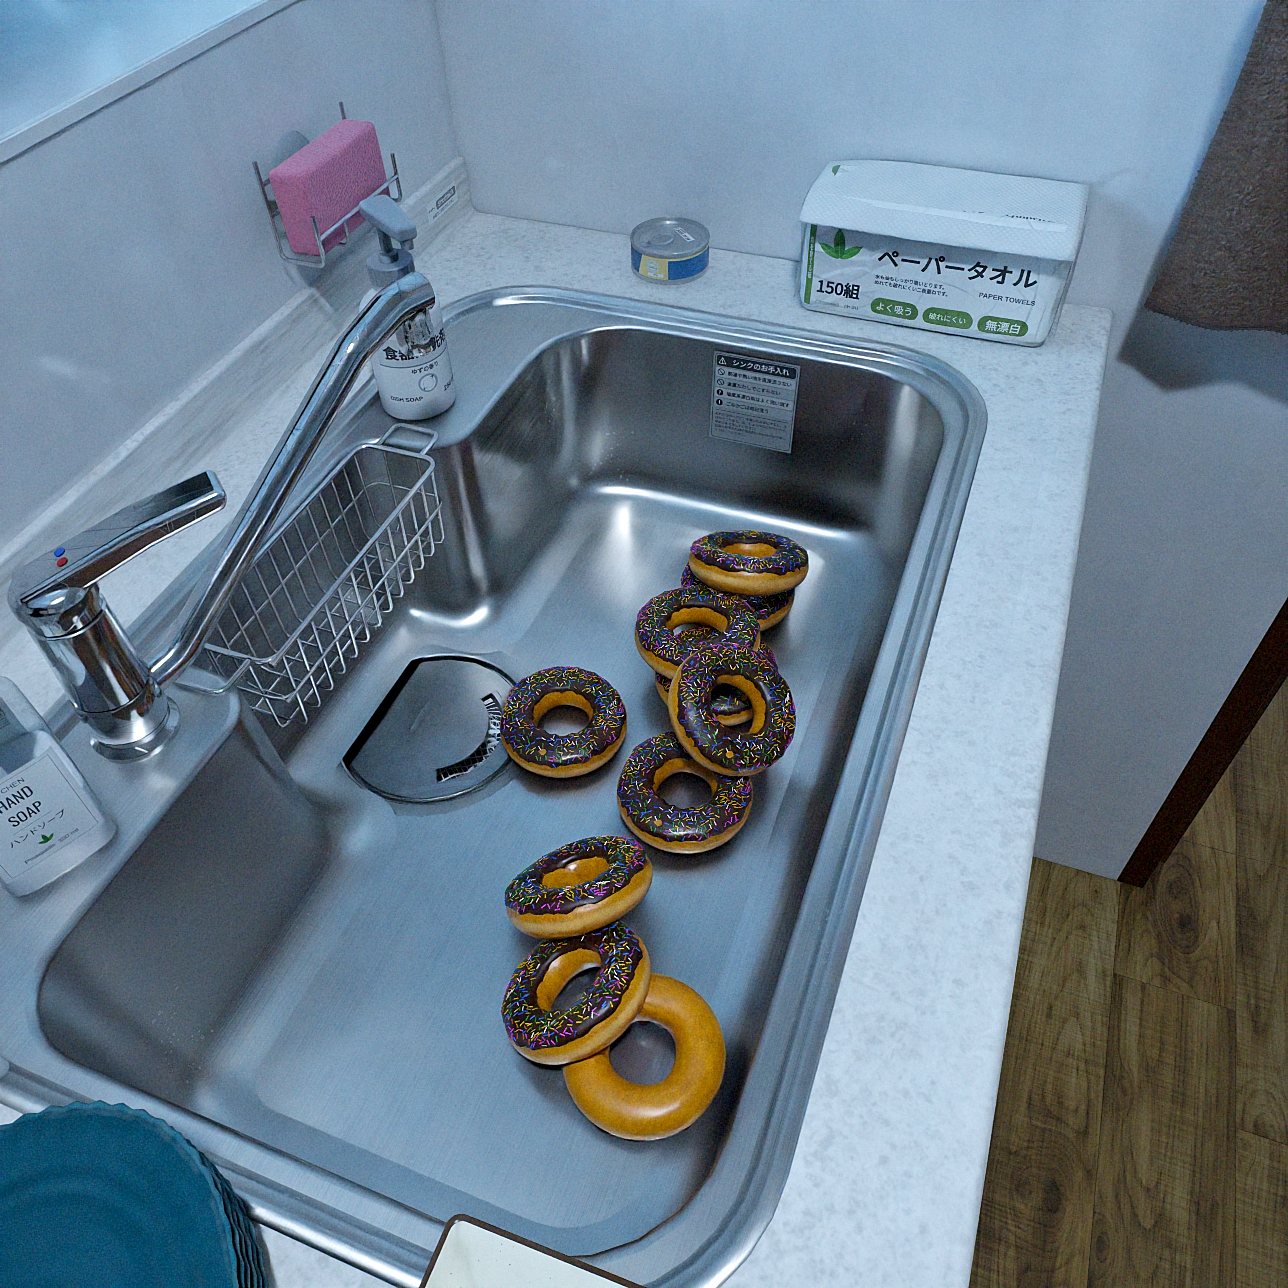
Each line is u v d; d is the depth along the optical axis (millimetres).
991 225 836
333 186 817
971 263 859
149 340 743
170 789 618
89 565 548
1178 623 1149
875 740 627
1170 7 769
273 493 639
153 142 704
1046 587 700
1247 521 1034
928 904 546
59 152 640
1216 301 832
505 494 934
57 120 631
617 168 1012
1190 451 1004
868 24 848
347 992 721
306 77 828
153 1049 643
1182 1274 1166
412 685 915
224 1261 390
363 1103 671
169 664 636
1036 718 625
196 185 749
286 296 870
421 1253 447
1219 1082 1305
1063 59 816
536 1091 673
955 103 866
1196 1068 1317
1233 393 951
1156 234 881
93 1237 407
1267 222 781
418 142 993
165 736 639
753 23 878
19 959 547
